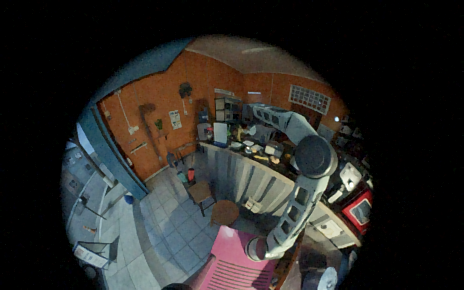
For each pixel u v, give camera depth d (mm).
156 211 1395
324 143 76
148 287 527
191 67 754
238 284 348
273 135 1232
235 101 2304
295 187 187
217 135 723
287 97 1381
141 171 1744
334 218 225
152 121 1278
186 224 1248
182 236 1123
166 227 1205
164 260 864
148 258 840
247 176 800
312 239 344
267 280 331
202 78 1161
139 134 1233
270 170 508
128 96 515
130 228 1123
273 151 584
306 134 117
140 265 733
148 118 1164
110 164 756
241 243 540
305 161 136
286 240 212
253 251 399
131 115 838
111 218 1199
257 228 1146
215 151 871
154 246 982
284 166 529
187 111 1710
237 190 1002
